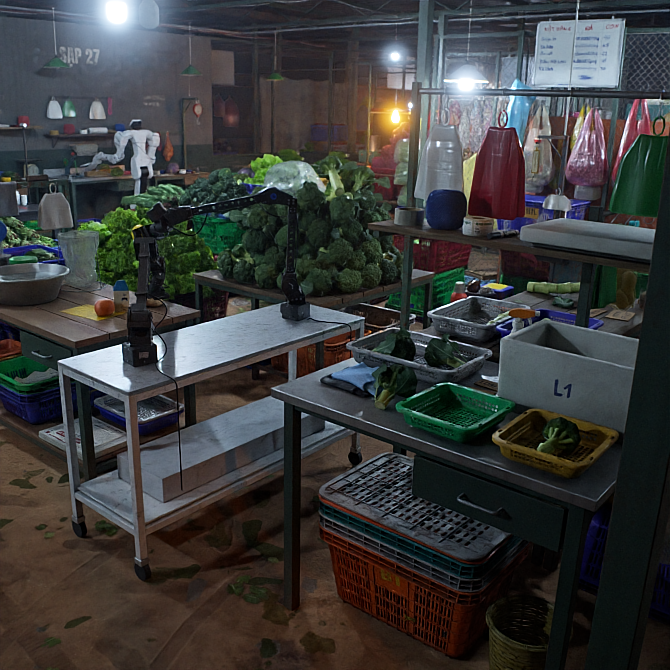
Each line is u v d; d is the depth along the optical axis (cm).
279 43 1521.0
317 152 1270.3
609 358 213.9
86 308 333.8
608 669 166.6
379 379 218.3
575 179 591.9
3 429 374.3
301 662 221.5
